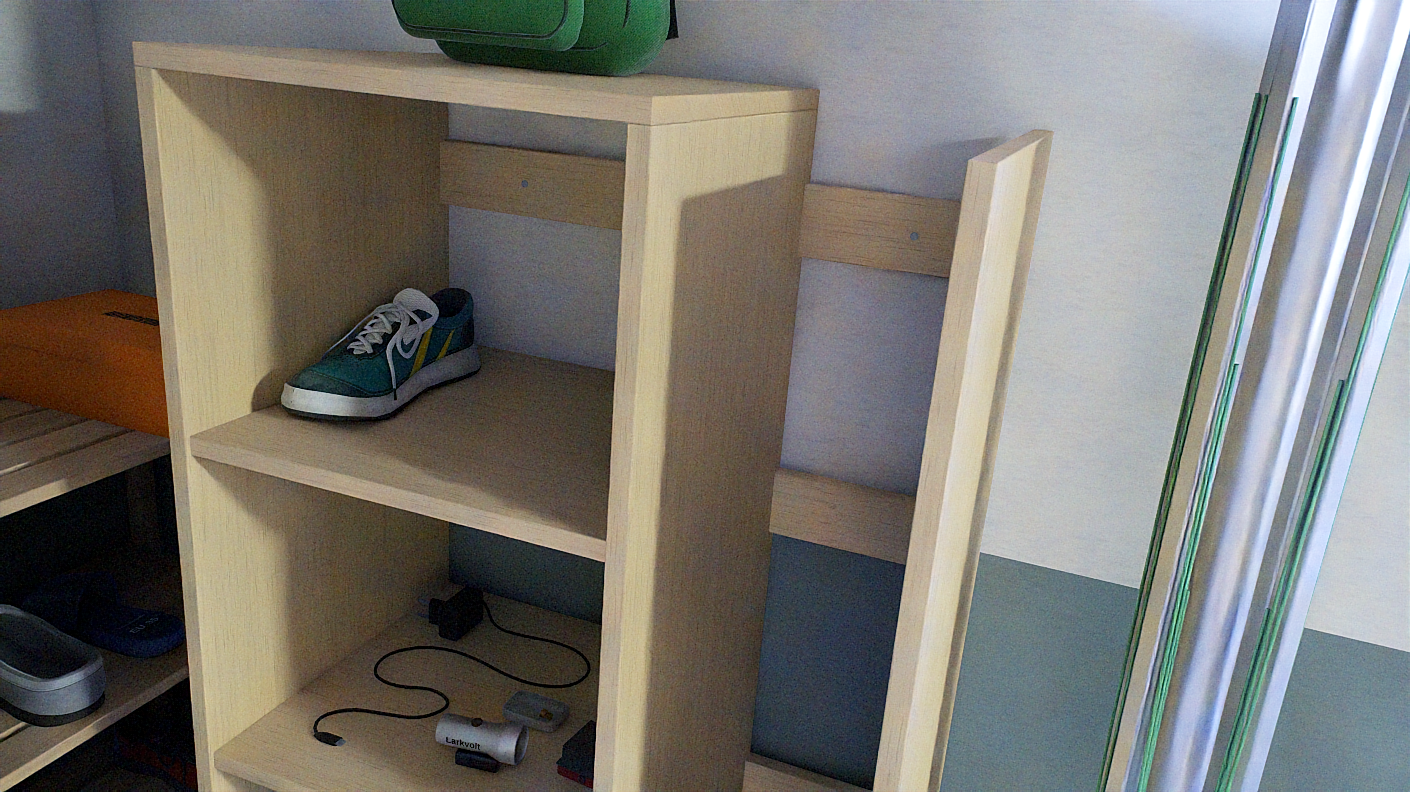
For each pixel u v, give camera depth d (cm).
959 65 97.6
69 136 133.8
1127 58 92.4
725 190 82.7
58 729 113.0
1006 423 104.8
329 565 112.7
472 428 98.4
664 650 89.5
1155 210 94.8
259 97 92.2
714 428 91.0
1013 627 110.2
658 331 75.4
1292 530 77.7
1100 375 100.2
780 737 124.6
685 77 105.0
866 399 109.5
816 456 113.3
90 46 134.3
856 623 116.9
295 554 107.4
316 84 76.8
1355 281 78.2
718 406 90.9
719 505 96.3
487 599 132.2
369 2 118.8
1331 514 76.2
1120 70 92.9
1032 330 101.4
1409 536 94.3
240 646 102.6
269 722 106.7
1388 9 69.2
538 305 121.2
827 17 100.8
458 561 135.8
